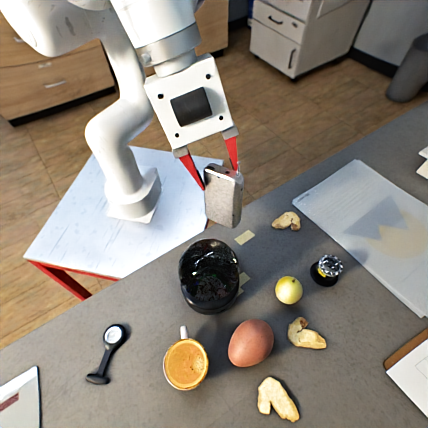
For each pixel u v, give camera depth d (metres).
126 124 0.591
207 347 0.459
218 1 2.311
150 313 0.491
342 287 0.510
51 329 0.481
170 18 0.290
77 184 0.848
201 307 0.459
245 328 0.423
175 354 0.414
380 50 2.434
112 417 0.412
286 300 0.470
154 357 0.452
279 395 0.416
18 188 1.850
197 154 1.998
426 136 0.727
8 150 2.055
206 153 2.001
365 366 0.440
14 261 1.553
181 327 0.438
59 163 1.973
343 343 0.458
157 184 0.777
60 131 2.167
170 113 0.358
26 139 2.121
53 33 0.427
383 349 0.453
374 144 0.718
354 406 0.414
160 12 0.284
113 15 0.485
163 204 0.799
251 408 0.412
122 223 0.765
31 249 0.726
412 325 0.473
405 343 0.458
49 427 0.412
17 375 0.448
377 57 2.472
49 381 0.440
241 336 0.417
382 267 0.527
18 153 2.036
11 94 1.993
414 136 0.729
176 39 0.301
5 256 1.572
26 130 2.179
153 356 0.453
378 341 0.459
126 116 0.591
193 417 0.408
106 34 0.502
